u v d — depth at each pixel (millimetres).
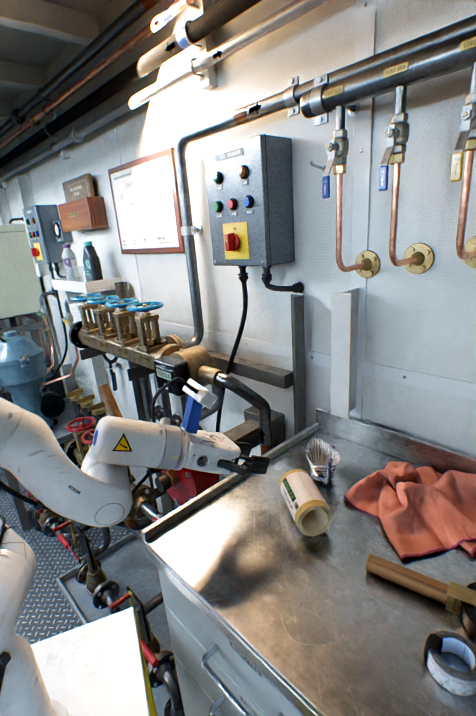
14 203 2442
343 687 475
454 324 770
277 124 931
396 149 641
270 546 693
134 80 1179
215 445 675
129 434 614
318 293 982
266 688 562
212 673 604
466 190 592
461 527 683
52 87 1541
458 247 623
